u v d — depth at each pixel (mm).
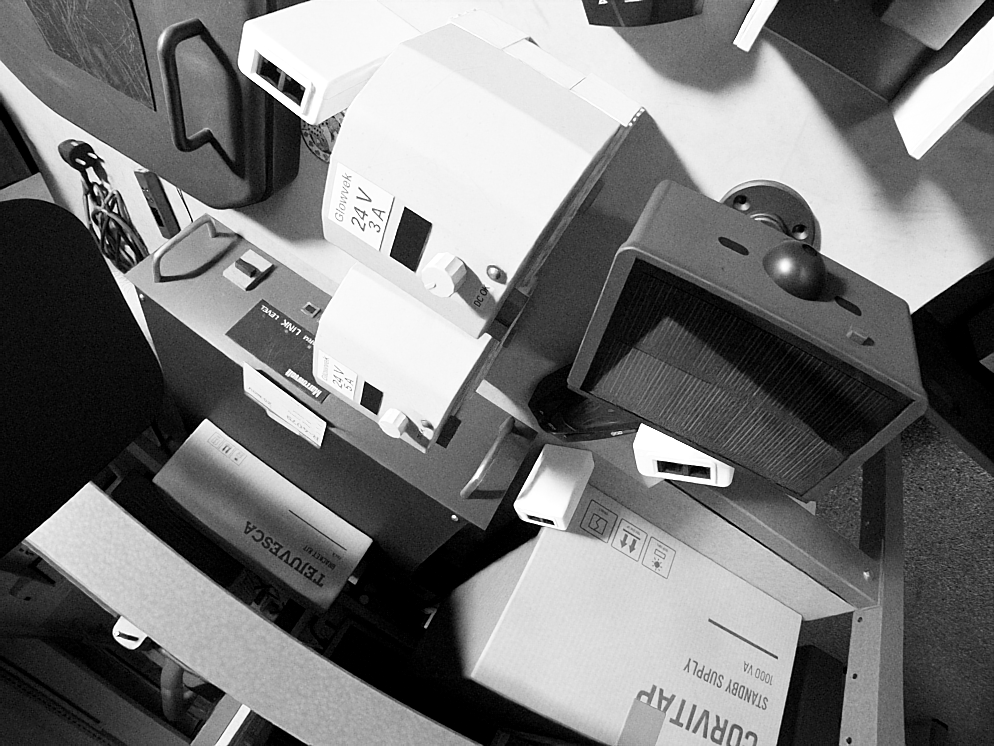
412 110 195
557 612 529
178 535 930
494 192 198
